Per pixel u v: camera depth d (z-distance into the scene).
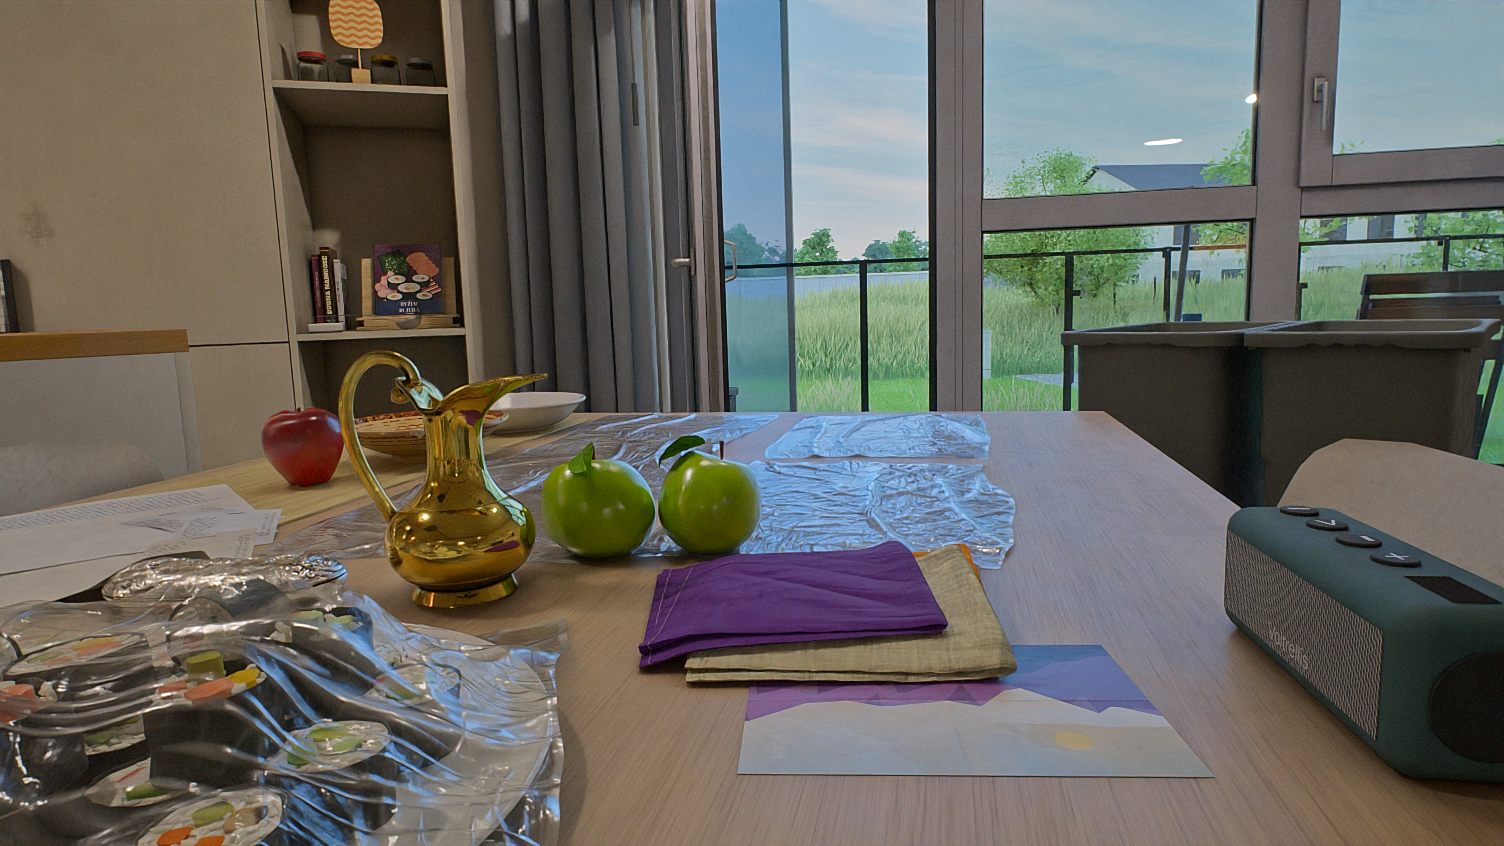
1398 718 0.312
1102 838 0.289
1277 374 1.283
